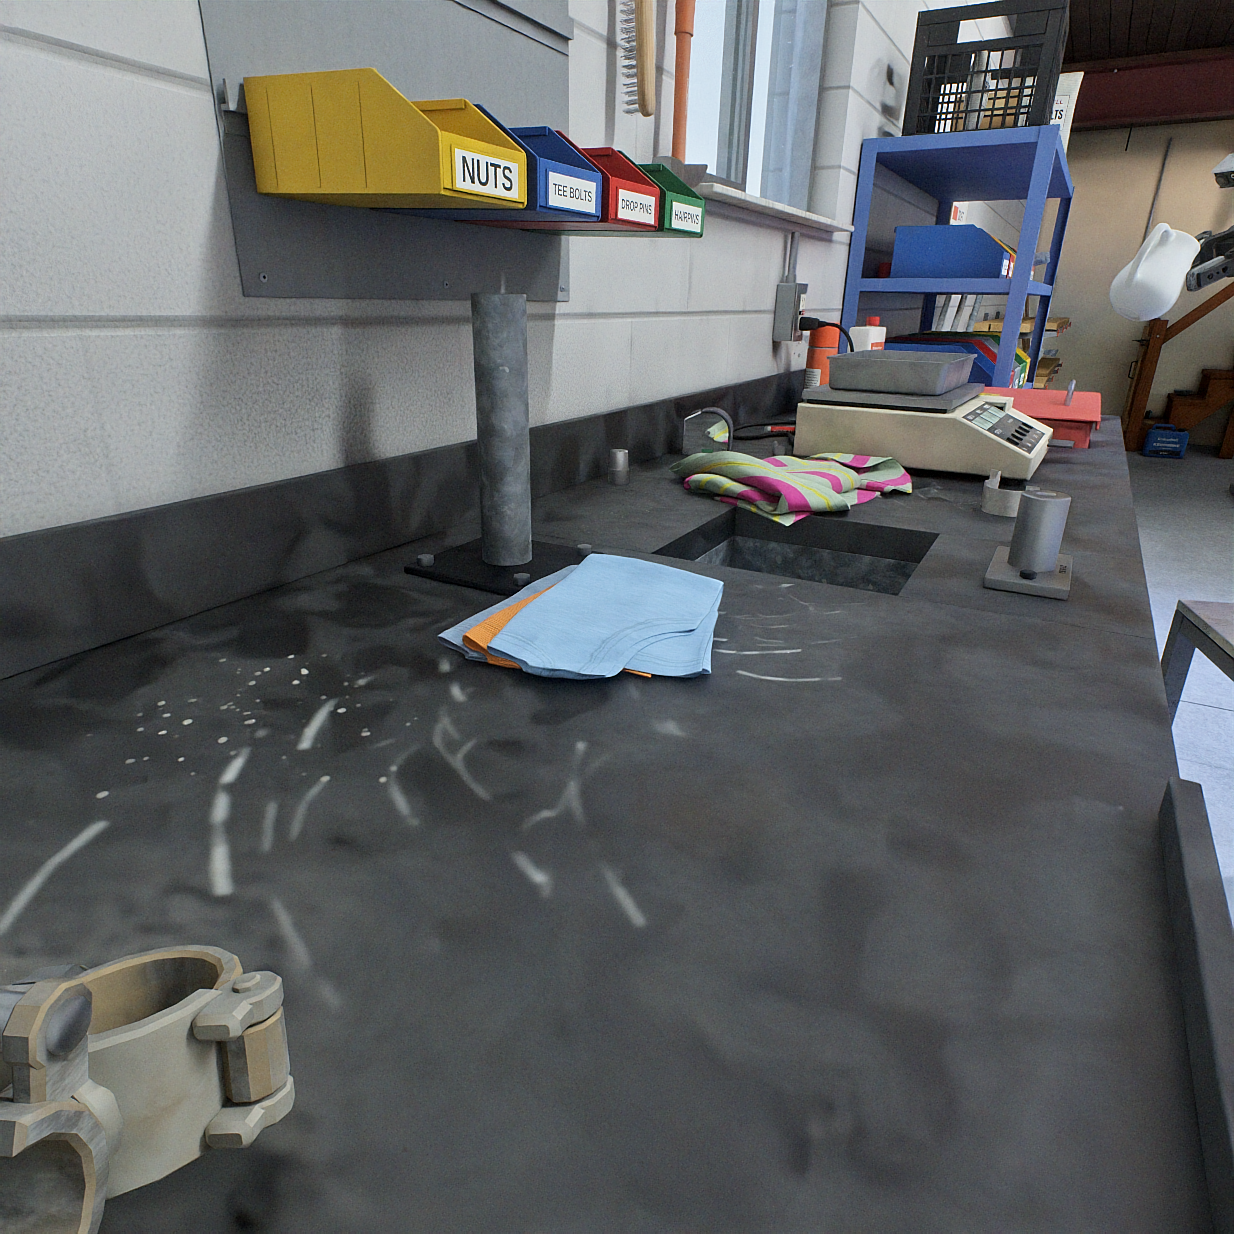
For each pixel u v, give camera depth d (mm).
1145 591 780
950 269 2171
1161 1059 299
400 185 592
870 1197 251
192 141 617
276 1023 250
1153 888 385
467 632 609
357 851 396
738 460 1104
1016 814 437
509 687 563
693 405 1471
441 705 536
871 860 398
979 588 779
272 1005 248
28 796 435
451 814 425
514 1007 312
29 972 325
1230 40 4629
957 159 2196
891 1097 281
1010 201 5146
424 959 333
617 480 1171
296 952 336
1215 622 1254
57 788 442
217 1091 246
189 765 464
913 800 446
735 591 757
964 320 4410
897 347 2279
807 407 1315
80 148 554
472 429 961
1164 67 4916
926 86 2338
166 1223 241
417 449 886
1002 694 569
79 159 555
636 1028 304
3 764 463
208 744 486
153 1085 231
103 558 601
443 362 896
